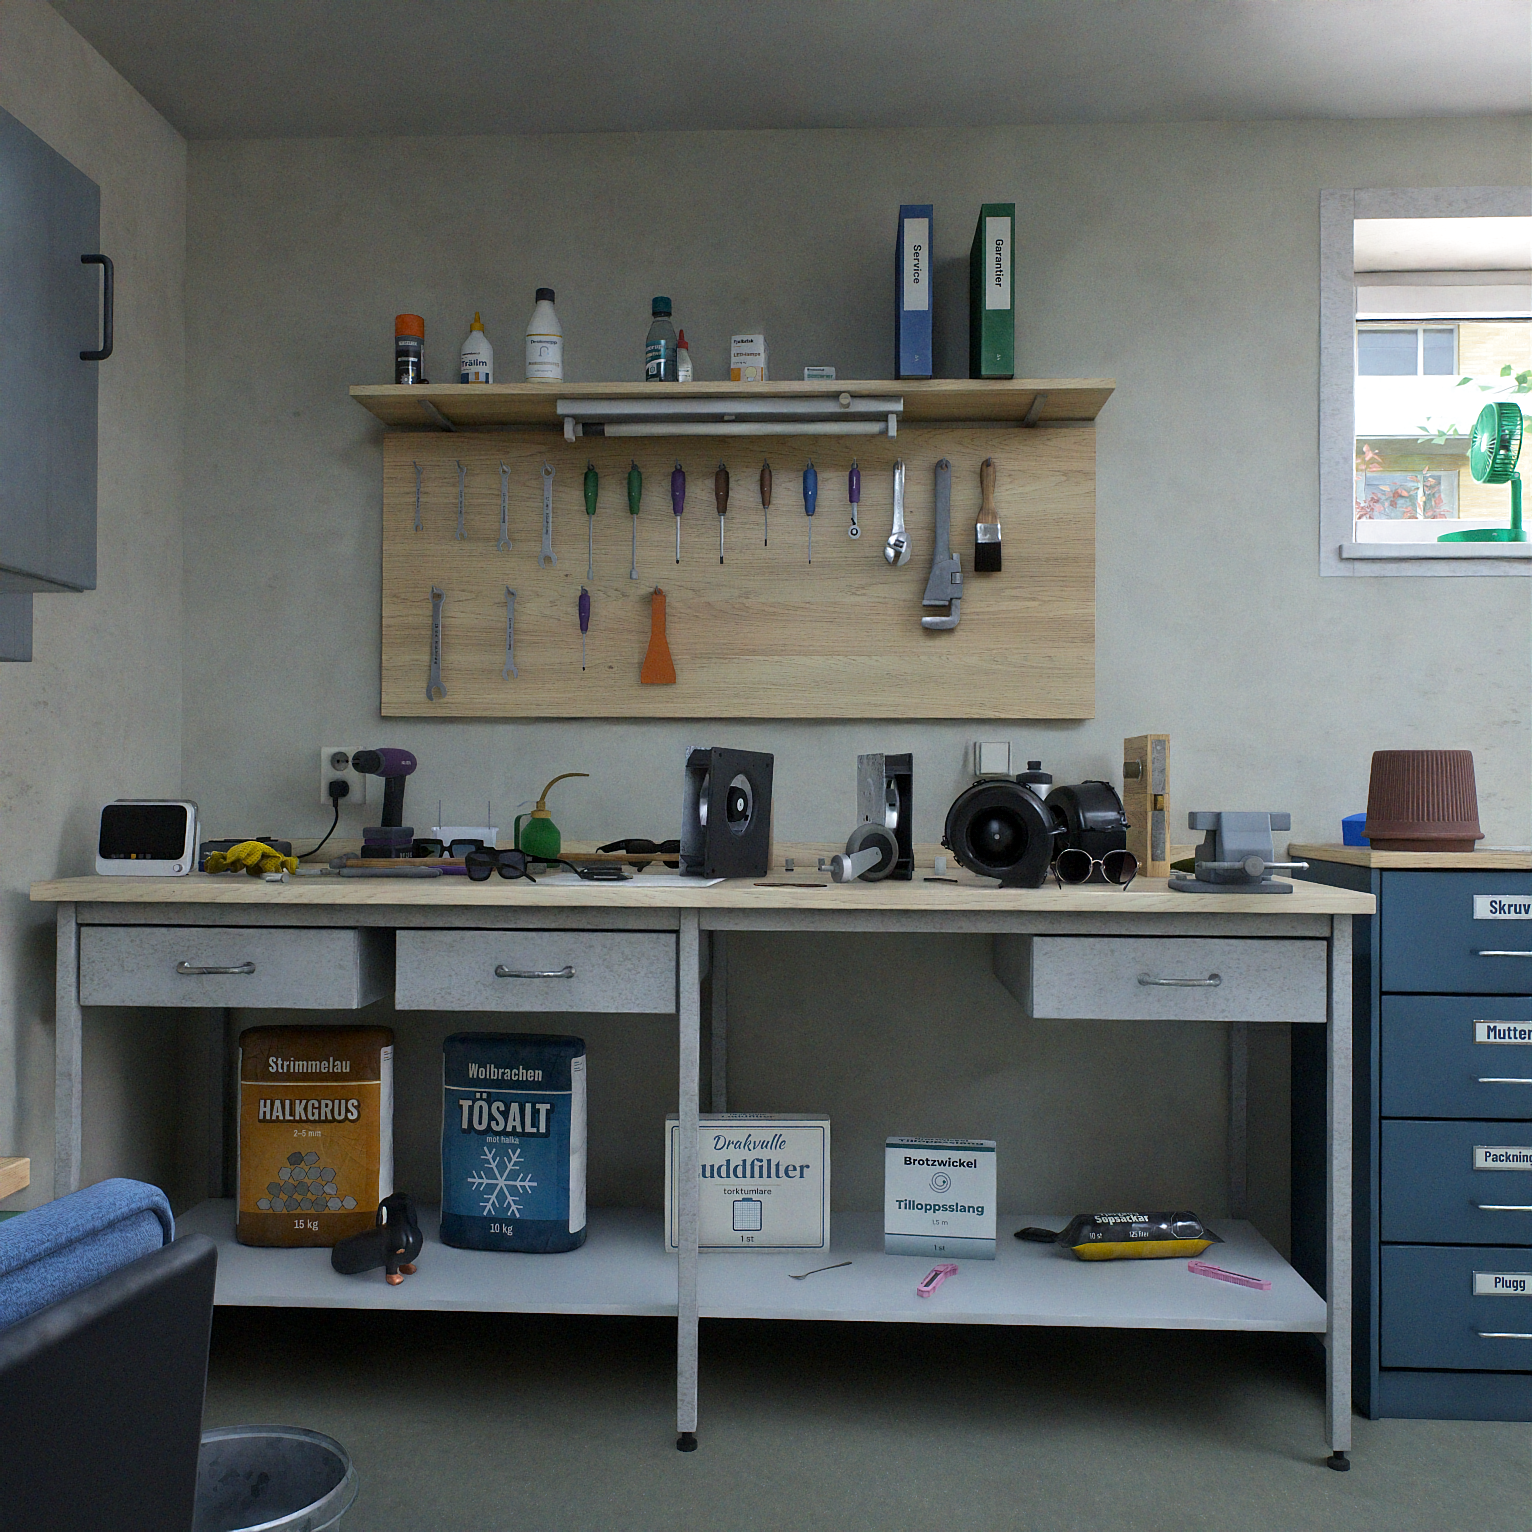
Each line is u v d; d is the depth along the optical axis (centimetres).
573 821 300.3
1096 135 296.0
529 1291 244.2
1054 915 232.6
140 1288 54.2
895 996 296.5
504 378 301.9
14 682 243.3
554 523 298.1
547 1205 262.7
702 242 300.0
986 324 270.1
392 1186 273.6
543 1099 263.8
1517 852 251.6
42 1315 49.9
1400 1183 247.4
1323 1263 271.4
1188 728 293.9
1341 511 292.3
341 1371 265.7
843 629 294.7
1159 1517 213.9
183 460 305.3
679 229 300.3
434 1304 240.0
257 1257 261.0
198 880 243.2
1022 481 293.1
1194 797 293.7
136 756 285.6
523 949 237.2
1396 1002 247.7
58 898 236.1
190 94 285.8
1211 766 293.6
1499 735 290.6
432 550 299.4
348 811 302.8
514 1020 300.6
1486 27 258.1
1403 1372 248.0
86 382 197.8
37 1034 250.8
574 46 266.5
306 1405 251.0
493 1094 265.3
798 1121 265.1
